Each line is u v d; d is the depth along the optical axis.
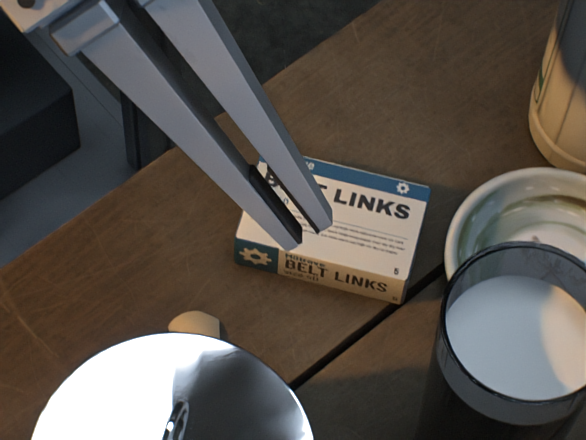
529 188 0.765
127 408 0.650
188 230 0.766
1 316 0.742
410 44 0.821
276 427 0.647
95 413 0.647
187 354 0.659
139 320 0.744
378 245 0.739
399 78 0.811
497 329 0.627
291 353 0.739
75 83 1.571
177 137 0.582
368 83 0.809
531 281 0.637
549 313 0.631
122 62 0.567
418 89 0.809
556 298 0.634
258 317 0.747
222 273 0.757
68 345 0.737
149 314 0.746
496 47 0.822
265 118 0.579
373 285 0.742
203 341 0.661
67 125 1.489
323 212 0.597
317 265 0.739
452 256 0.740
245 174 0.594
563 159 0.776
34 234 1.493
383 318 0.761
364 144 0.792
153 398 0.652
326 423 0.724
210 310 0.748
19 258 0.756
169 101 0.575
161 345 0.660
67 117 1.479
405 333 0.746
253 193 0.593
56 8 0.545
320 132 0.795
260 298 0.752
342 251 0.736
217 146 0.584
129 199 0.773
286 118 0.797
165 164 0.783
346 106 0.802
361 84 0.809
